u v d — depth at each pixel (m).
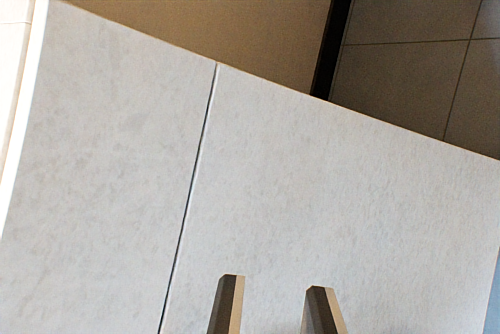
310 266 0.488
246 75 0.385
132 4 0.828
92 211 0.315
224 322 0.132
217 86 0.367
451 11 1.022
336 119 0.476
